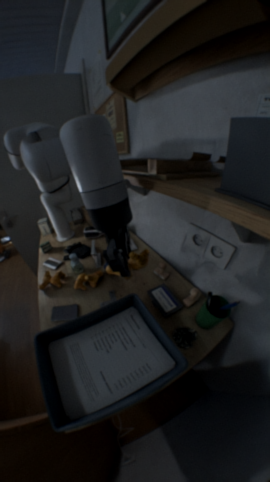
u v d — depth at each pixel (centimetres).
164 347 29.8
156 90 26.1
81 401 19.0
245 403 23.9
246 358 29.5
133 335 33.1
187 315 37.0
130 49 12.7
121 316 38.3
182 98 22.2
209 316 28.1
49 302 43.5
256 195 9.7
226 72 11.4
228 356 37.6
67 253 67.1
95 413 16.5
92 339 32.5
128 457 20.4
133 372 25.0
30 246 106.3
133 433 40.7
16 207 84.8
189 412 42.6
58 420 13.7
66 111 66.4
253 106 12.2
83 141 13.2
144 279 50.7
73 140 13.1
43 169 17.0
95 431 31.9
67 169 19.9
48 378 21.7
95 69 40.8
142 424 45.6
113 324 36.2
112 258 21.1
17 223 90.8
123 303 39.6
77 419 15.2
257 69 7.3
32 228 100.0
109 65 19.6
